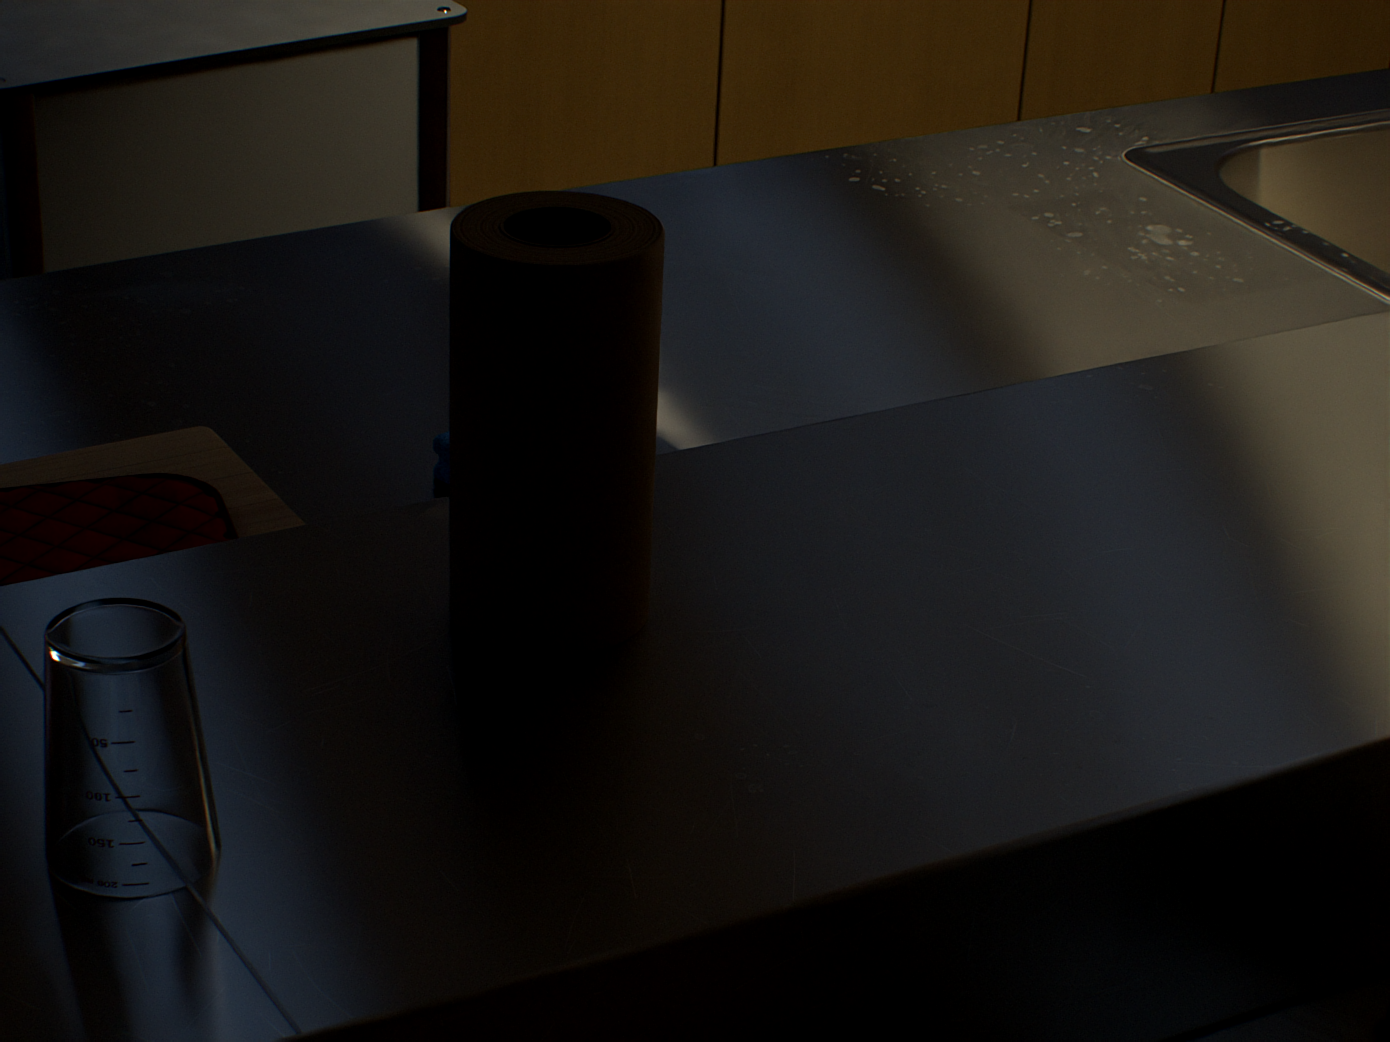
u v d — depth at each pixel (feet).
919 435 4.752
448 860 3.646
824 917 3.621
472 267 3.815
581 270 3.774
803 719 3.972
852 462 4.657
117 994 3.374
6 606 4.156
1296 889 4.052
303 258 6.446
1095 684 4.081
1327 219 7.535
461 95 11.211
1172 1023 4.075
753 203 6.825
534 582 4.025
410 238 6.567
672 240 6.609
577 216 3.942
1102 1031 4.008
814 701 4.014
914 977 3.760
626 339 3.864
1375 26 13.253
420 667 4.054
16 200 7.938
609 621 4.092
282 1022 3.343
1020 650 4.156
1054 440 4.755
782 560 4.364
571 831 3.714
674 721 3.956
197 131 8.154
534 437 3.903
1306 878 4.050
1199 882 3.940
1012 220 6.795
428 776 3.813
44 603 4.168
